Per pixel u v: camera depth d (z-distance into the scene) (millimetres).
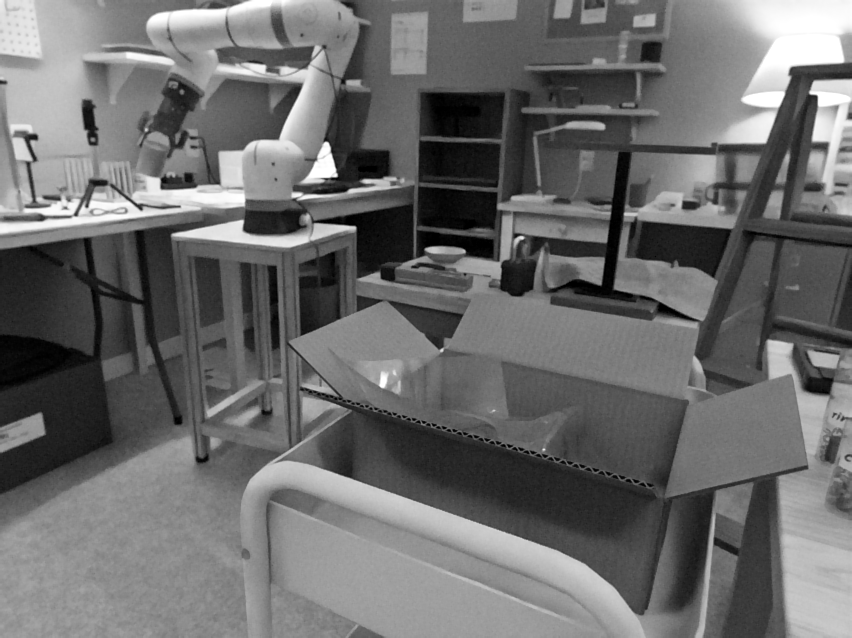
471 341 678
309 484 387
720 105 2539
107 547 1453
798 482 433
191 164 2581
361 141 3418
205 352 2698
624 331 637
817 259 2052
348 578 420
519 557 323
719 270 1251
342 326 613
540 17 2791
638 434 597
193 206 2017
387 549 395
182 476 1756
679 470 445
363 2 3195
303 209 1694
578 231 2579
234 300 2084
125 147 2296
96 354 2184
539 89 2876
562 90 2827
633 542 430
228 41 1579
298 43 1546
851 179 2375
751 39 2429
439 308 919
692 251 2737
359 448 534
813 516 394
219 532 1520
